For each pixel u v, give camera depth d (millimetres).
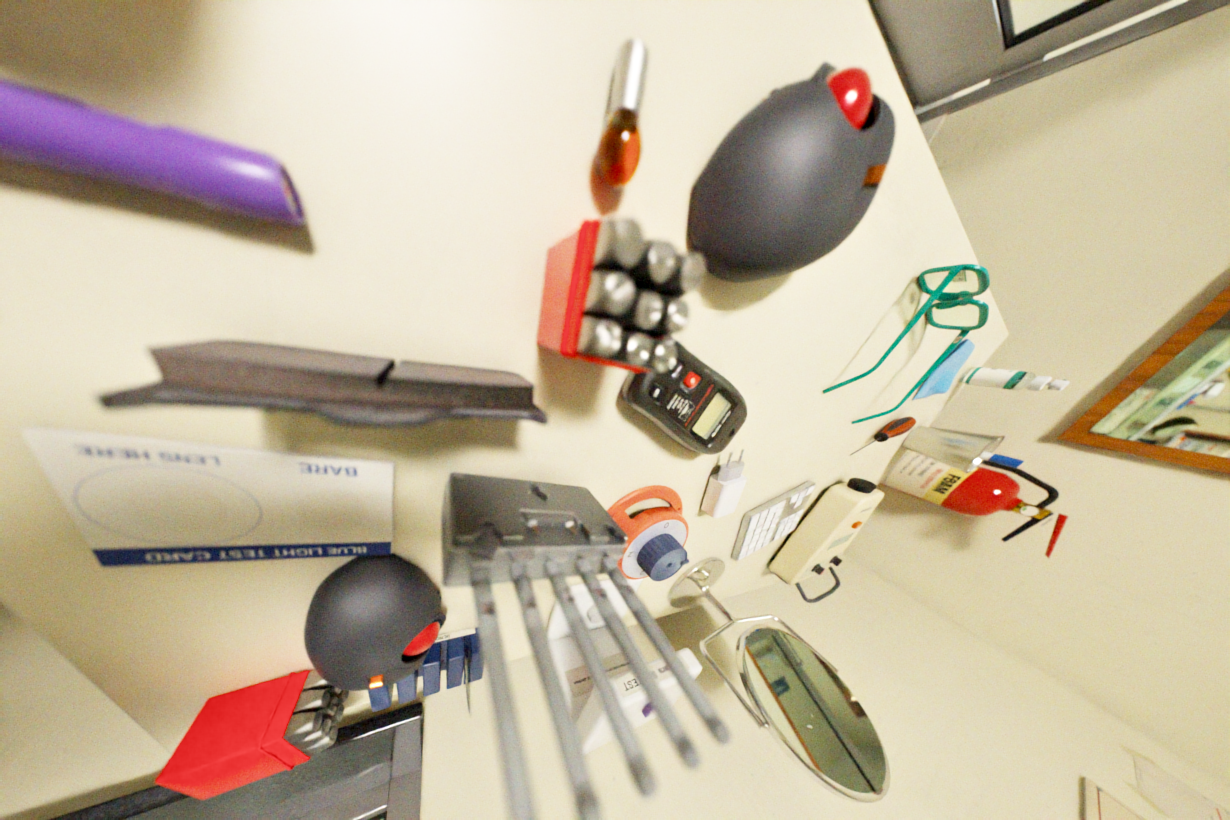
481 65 113
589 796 77
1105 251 692
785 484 425
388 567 204
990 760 492
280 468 153
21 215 92
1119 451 667
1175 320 626
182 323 116
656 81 136
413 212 126
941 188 244
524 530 160
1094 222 704
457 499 155
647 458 273
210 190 94
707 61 140
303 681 229
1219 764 587
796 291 239
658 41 129
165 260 107
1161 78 640
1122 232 675
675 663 127
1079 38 714
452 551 131
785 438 356
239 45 92
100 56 84
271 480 154
